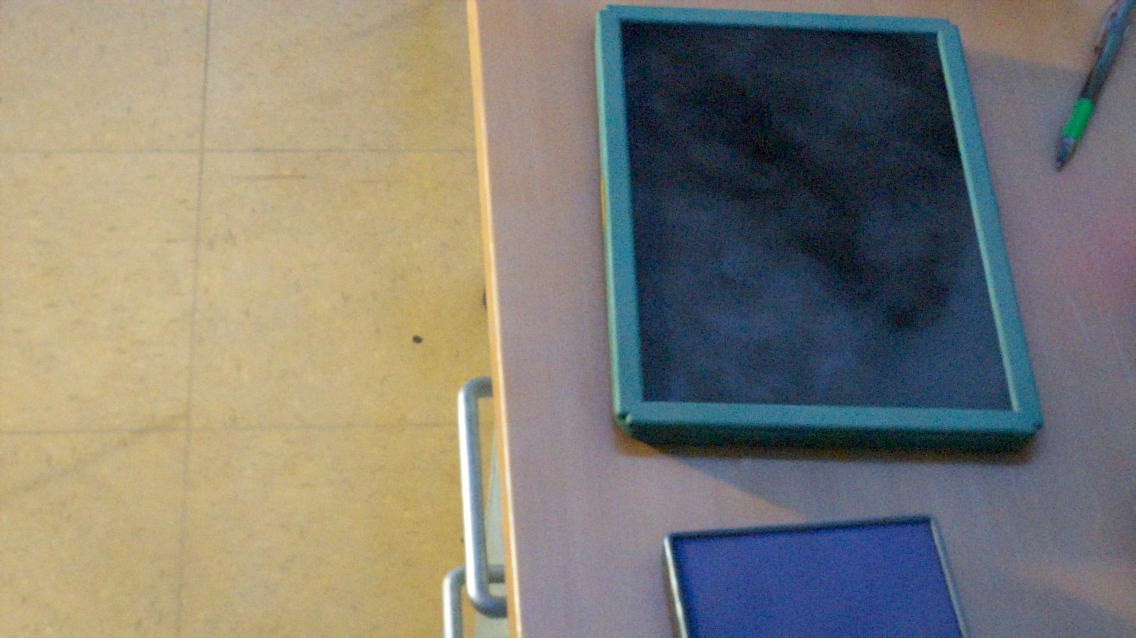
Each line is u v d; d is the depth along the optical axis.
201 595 1.748
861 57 1.117
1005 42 1.156
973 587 0.918
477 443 1.075
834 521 0.917
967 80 1.110
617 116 1.067
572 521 0.921
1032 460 0.967
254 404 1.882
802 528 0.914
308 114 2.127
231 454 1.844
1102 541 0.941
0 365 1.885
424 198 2.066
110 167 2.055
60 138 2.074
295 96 2.142
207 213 2.027
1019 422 0.961
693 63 1.102
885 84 1.105
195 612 1.737
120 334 1.920
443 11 2.247
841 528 0.916
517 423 0.954
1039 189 1.083
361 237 2.025
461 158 2.106
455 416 1.894
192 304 1.951
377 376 1.916
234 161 2.075
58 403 1.863
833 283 1.009
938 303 1.007
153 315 1.938
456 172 2.093
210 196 2.042
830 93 1.096
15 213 2.004
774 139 1.070
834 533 0.914
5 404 1.857
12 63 2.136
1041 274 1.044
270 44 2.189
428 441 1.873
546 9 1.139
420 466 1.854
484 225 1.052
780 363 0.973
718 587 0.890
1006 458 0.966
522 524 0.918
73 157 2.059
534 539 0.913
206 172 2.062
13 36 2.162
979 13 1.170
